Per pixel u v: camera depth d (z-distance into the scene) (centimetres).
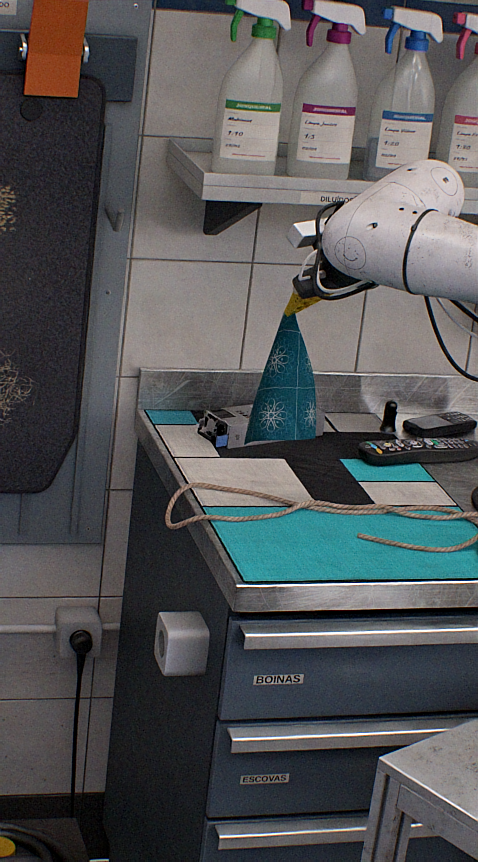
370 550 240.1
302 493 257.1
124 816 292.5
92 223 265.6
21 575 291.3
